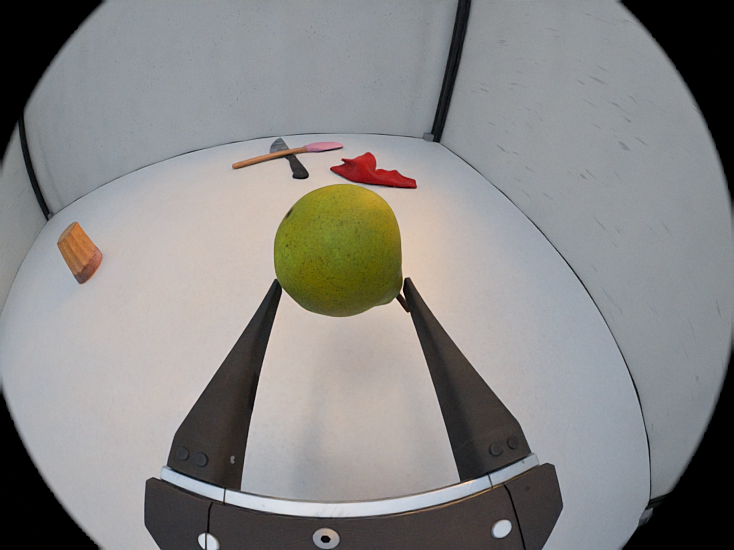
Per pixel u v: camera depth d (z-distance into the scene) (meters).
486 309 0.261
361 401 0.183
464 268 0.304
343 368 0.202
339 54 0.458
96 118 0.258
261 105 0.531
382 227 0.093
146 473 0.090
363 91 0.567
